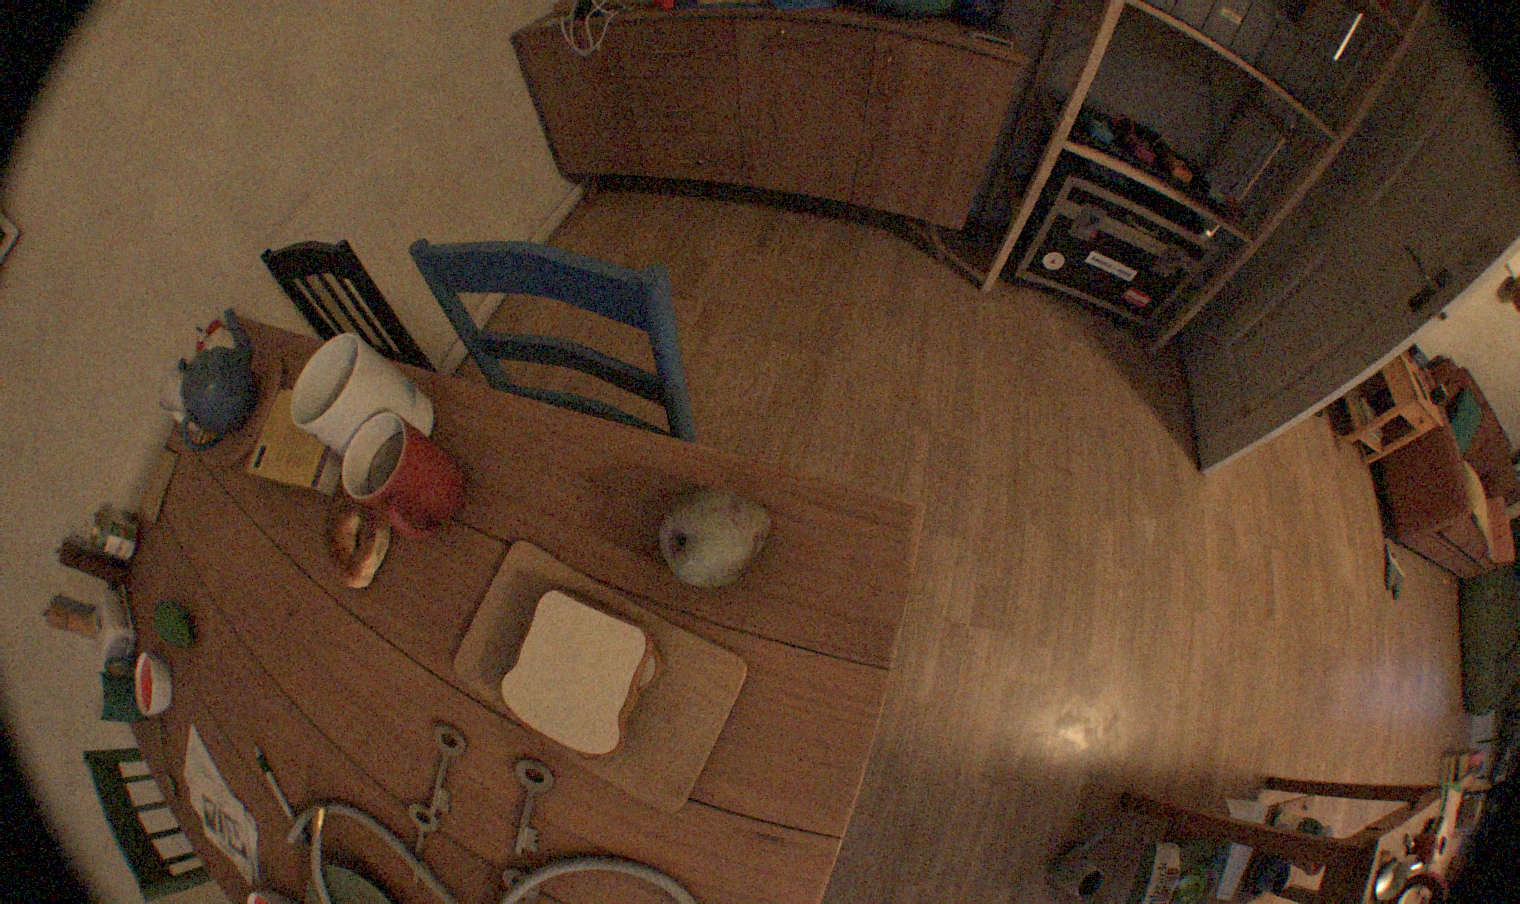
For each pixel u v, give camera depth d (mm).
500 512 365
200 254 409
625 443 392
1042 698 914
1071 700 903
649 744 282
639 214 1648
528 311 1443
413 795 252
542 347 523
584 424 401
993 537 1097
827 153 1207
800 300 1429
